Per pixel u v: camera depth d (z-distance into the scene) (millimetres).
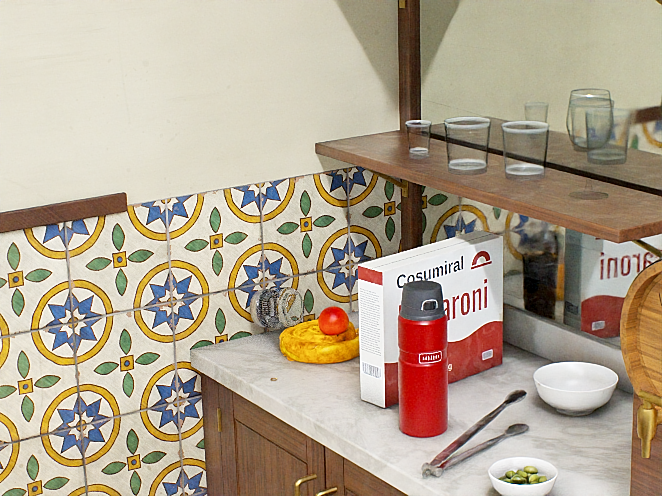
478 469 2213
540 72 2566
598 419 2388
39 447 2649
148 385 2746
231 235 2776
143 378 2737
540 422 2383
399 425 2366
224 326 2811
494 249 2573
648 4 2318
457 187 2468
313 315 2920
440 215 2892
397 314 2436
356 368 2651
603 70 2431
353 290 2961
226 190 2749
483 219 2776
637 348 1966
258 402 2573
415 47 2867
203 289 2768
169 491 2822
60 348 2630
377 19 2854
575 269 2576
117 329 2685
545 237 2631
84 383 2671
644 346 1954
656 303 1921
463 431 2357
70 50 2520
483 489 2145
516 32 2602
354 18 2824
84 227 2605
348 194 2904
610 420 2382
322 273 2910
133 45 2582
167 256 2710
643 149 2383
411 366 2306
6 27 2448
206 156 2710
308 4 2761
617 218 2217
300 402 2499
